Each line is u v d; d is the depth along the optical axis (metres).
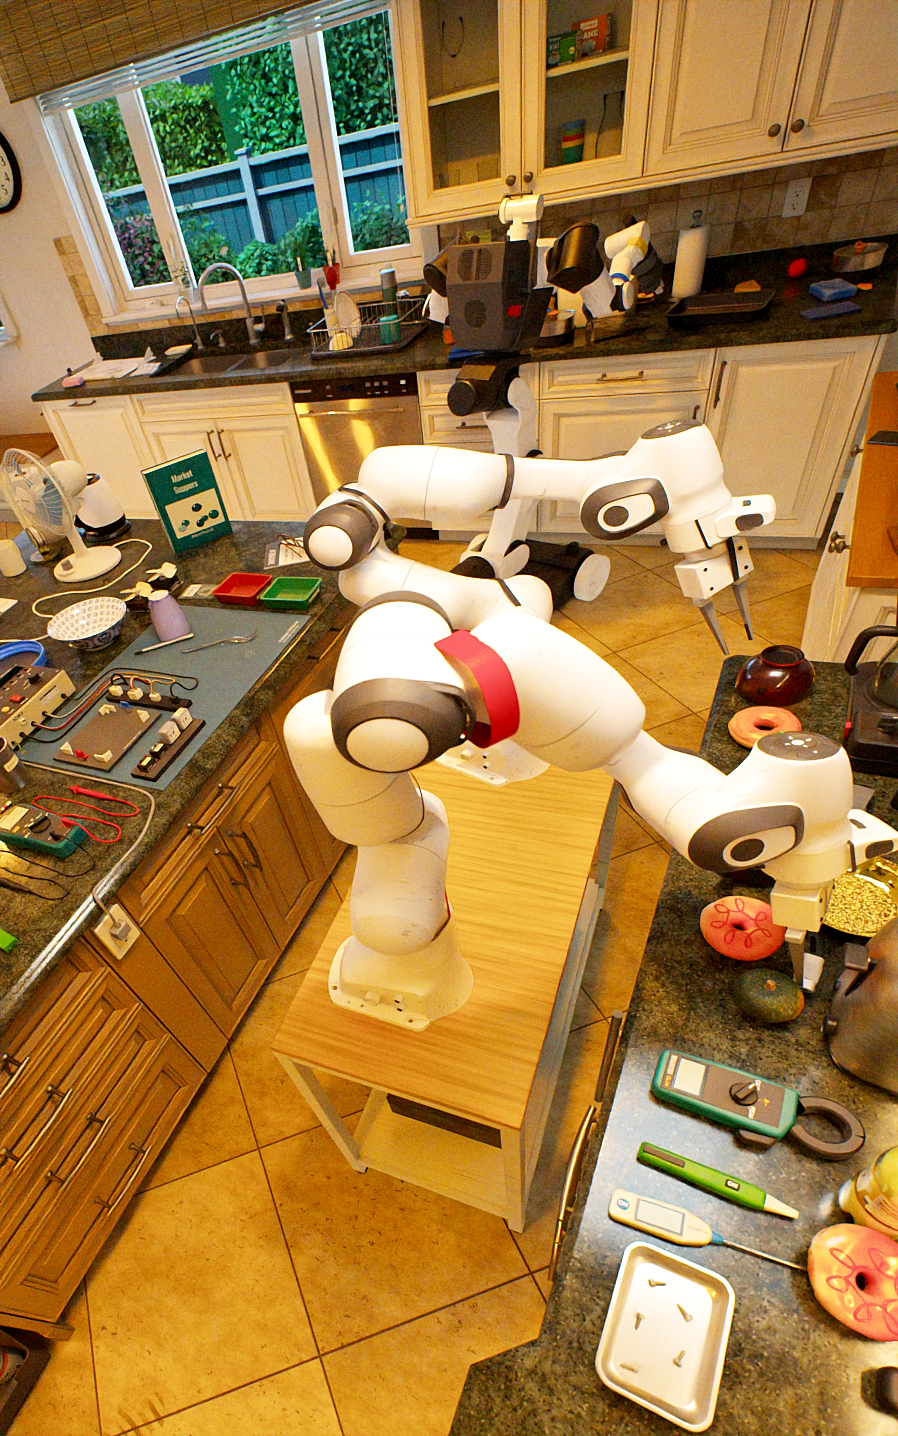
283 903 2.033
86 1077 1.441
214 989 1.796
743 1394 0.686
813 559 3.009
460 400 2.433
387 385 3.194
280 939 2.061
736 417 2.745
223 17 2.899
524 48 2.434
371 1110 1.672
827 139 2.309
